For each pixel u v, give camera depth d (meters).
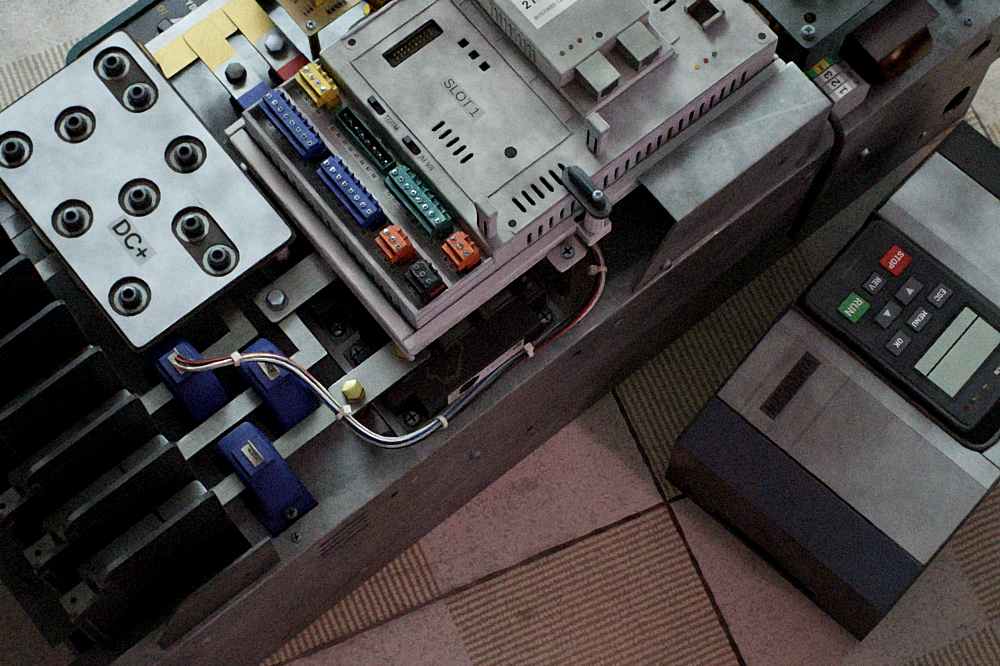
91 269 1.093
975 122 1.377
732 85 1.117
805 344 1.199
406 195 1.067
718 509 1.264
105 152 1.114
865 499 1.187
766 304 1.336
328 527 1.100
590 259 1.159
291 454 1.089
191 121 1.120
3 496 1.072
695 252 1.152
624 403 1.315
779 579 1.279
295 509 1.106
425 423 1.118
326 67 1.104
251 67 1.197
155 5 1.368
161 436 1.083
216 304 1.114
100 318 1.148
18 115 1.121
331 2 1.135
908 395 1.188
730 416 1.207
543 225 1.082
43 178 1.109
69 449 1.019
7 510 1.034
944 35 1.192
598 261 1.133
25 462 1.078
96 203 1.105
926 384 1.182
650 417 1.312
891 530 1.182
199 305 1.087
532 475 1.300
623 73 1.086
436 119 1.087
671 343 1.324
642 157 1.105
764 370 1.204
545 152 1.080
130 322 1.083
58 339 1.073
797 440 1.197
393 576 1.280
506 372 1.111
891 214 1.225
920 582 1.278
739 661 1.262
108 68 1.126
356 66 1.095
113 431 1.041
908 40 1.154
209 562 1.101
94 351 1.032
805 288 1.339
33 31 1.399
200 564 1.092
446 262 1.076
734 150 1.098
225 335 1.109
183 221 1.097
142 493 1.042
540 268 1.157
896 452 1.184
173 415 1.130
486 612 1.272
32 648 1.265
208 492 1.010
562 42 1.078
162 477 1.043
